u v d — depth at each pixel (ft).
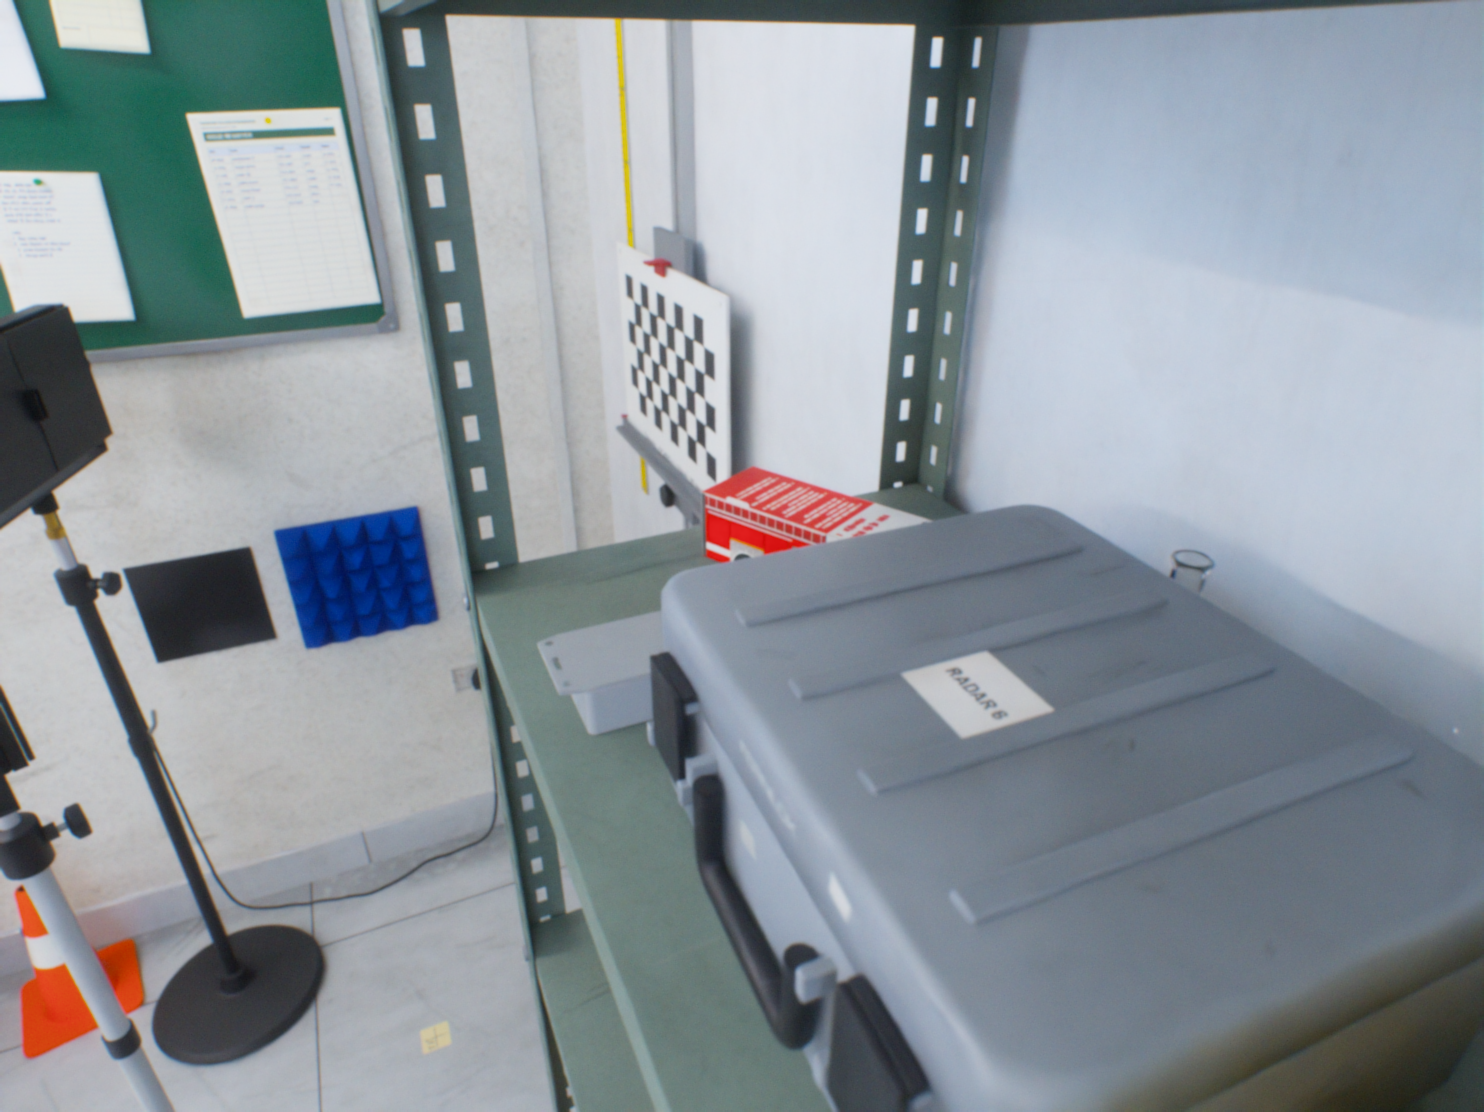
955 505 2.591
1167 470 1.883
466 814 6.851
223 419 5.019
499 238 5.212
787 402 3.451
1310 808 0.935
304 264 4.808
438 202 4.998
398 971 5.889
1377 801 0.944
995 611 1.273
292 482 5.317
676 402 4.207
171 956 5.986
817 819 0.927
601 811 1.471
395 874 6.597
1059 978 0.760
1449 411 1.378
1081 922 0.809
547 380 5.648
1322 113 1.462
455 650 6.250
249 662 5.678
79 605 4.302
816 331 3.134
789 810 0.981
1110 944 0.789
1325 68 1.444
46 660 5.176
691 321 3.828
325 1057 5.377
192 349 4.765
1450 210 1.325
